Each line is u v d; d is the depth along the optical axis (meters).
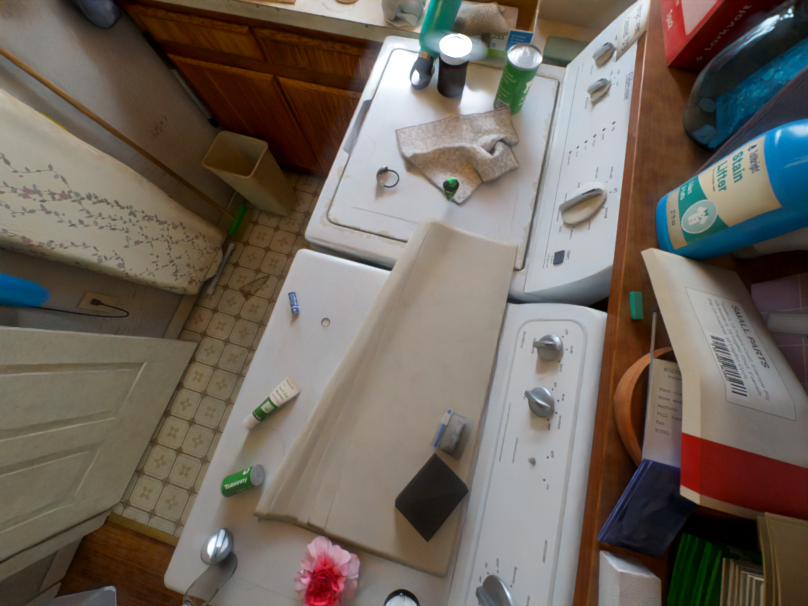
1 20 0.693
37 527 0.968
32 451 0.891
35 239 0.801
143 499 1.270
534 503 0.358
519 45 0.550
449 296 0.520
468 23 0.622
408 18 0.712
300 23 0.773
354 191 0.601
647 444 0.234
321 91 0.982
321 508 0.445
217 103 1.193
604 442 0.270
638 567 0.230
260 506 0.439
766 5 0.309
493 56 0.690
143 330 1.270
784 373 0.221
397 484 0.448
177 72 1.077
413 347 0.502
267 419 0.490
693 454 0.200
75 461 1.029
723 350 0.225
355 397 0.481
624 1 0.646
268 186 1.361
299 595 0.418
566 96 0.633
